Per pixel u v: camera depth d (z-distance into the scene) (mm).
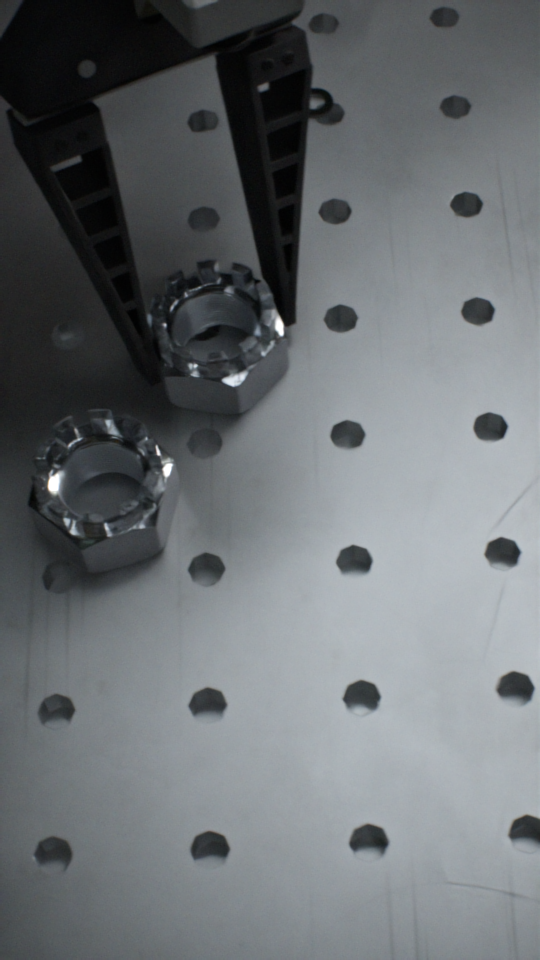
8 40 530
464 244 651
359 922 531
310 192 667
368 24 708
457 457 607
